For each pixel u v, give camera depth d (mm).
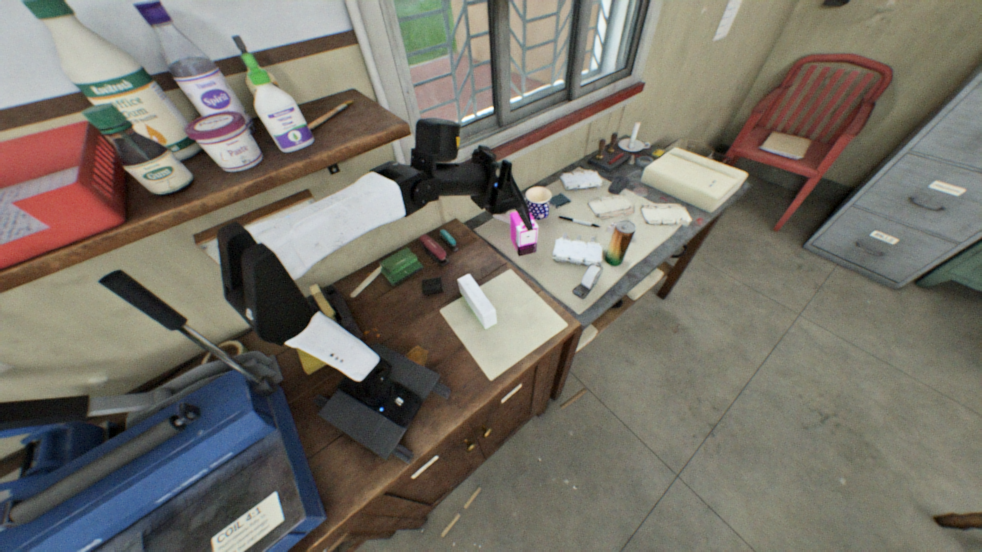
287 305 360
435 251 937
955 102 1290
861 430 1305
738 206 2263
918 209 1516
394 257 923
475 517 1194
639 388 1470
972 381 1403
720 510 1165
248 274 320
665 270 1642
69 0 416
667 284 1698
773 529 1122
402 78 728
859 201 1662
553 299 904
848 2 1685
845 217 1738
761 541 1103
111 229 394
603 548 1116
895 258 1667
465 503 1224
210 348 515
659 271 1575
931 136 1379
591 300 894
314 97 647
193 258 680
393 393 674
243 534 492
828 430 1312
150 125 456
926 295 1699
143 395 607
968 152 1327
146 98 443
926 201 1484
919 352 1501
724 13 1433
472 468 1155
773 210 2213
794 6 1869
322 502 587
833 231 1810
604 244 1035
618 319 1717
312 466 627
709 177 1129
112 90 417
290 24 561
